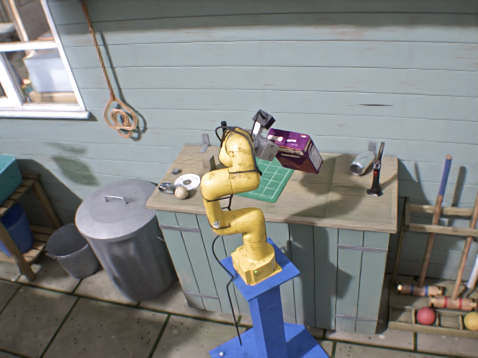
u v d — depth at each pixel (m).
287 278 1.529
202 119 2.062
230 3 1.662
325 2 1.568
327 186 1.795
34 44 2.019
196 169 1.993
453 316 2.122
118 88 2.074
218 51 1.810
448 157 1.700
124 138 2.270
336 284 1.891
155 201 1.846
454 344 2.025
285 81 1.822
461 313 2.094
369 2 1.526
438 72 1.623
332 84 1.775
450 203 2.002
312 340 2.134
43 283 2.639
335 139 1.943
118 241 2.115
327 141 1.961
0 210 2.370
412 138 1.837
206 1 1.681
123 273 2.290
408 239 2.216
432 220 1.928
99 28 1.878
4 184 2.409
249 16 1.677
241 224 1.393
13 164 2.465
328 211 1.679
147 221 2.133
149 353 2.188
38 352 2.248
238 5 1.660
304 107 1.880
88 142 2.359
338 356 2.062
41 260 2.801
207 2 1.682
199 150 2.113
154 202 1.842
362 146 1.930
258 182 1.259
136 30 1.841
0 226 2.373
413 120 1.782
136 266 2.261
